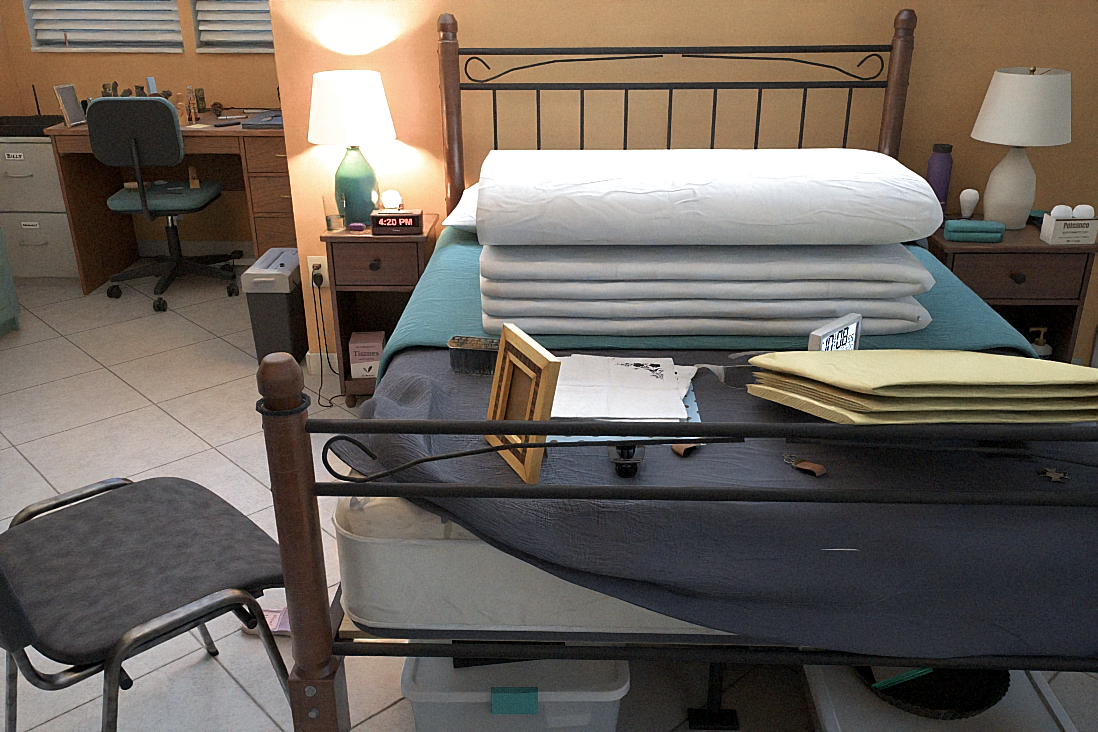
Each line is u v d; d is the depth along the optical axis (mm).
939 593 1576
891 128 3158
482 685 1910
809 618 1588
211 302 4437
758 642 1642
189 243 5067
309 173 3393
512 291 2151
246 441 3187
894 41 3071
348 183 3180
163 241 5069
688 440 1453
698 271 2116
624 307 2153
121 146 4089
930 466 1668
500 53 3132
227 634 2295
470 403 1908
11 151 4405
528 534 1522
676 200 2086
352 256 3184
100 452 3128
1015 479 1625
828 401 1583
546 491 1489
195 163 4824
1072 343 3094
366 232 3178
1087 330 3512
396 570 1602
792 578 1547
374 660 2206
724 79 3220
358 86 3036
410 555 1590
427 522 1574
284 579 1556
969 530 1530
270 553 1791
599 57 3207
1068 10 3104
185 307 4378
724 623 1566
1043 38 3138
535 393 1591
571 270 2125
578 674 1944
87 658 1518
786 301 2151
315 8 3181
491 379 2016
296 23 3202
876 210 2063
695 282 2137
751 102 3245
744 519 1548
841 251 2196
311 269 3523
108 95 4323
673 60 3202
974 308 2293
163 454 3111
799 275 2119
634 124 3286
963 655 1586
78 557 1759
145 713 2065
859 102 3233
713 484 1601
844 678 1930
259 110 4623
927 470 1655
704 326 2169
